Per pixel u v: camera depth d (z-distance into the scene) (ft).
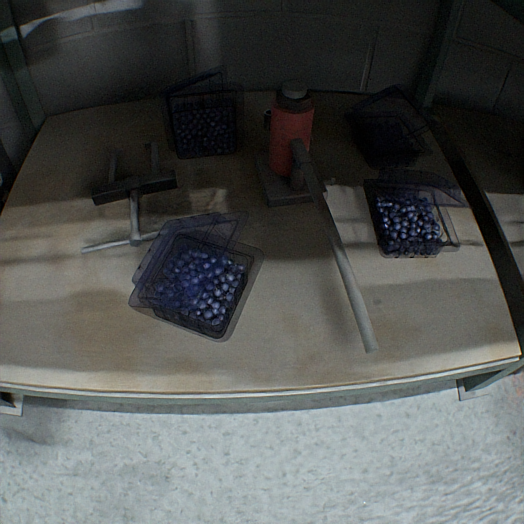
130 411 2.090
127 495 1.816
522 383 2.138
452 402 2.110
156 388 1.484
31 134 2.540
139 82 2.490
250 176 2.099
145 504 1.795
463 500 1.756
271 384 1.505
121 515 1.745
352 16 2.081
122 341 1.587
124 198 1.998
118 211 1.968
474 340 1.591
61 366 1.511
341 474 1.912
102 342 1.581
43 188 2.081
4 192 2.436
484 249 1.871
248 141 2.262
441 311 1.674
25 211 1.985
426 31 2.134
